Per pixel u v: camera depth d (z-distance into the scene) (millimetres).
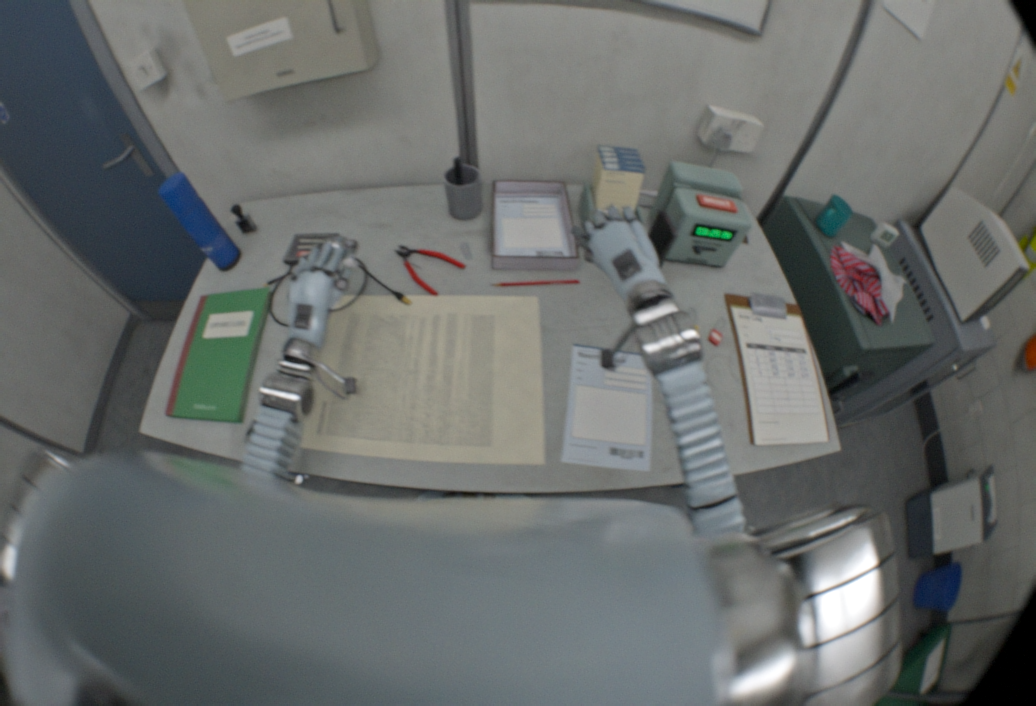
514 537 64
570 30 541
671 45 528
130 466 68
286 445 453
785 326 608
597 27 527
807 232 685
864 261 572
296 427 482
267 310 699
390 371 617
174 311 1544
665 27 498
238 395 583
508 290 693
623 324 641
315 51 511
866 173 624
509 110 711
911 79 319
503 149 803
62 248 1053
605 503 102
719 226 594
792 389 536
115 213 912
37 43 282
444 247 760
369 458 540
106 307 1419
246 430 565
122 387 1431
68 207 837
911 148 476
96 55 414
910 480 864
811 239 673
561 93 664
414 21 541
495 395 586
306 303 527
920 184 551
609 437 536
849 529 66
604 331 636
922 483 822
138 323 1657
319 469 530
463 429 559
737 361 584
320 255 551
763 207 845
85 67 431
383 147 804
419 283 701
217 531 51
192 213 614
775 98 557
